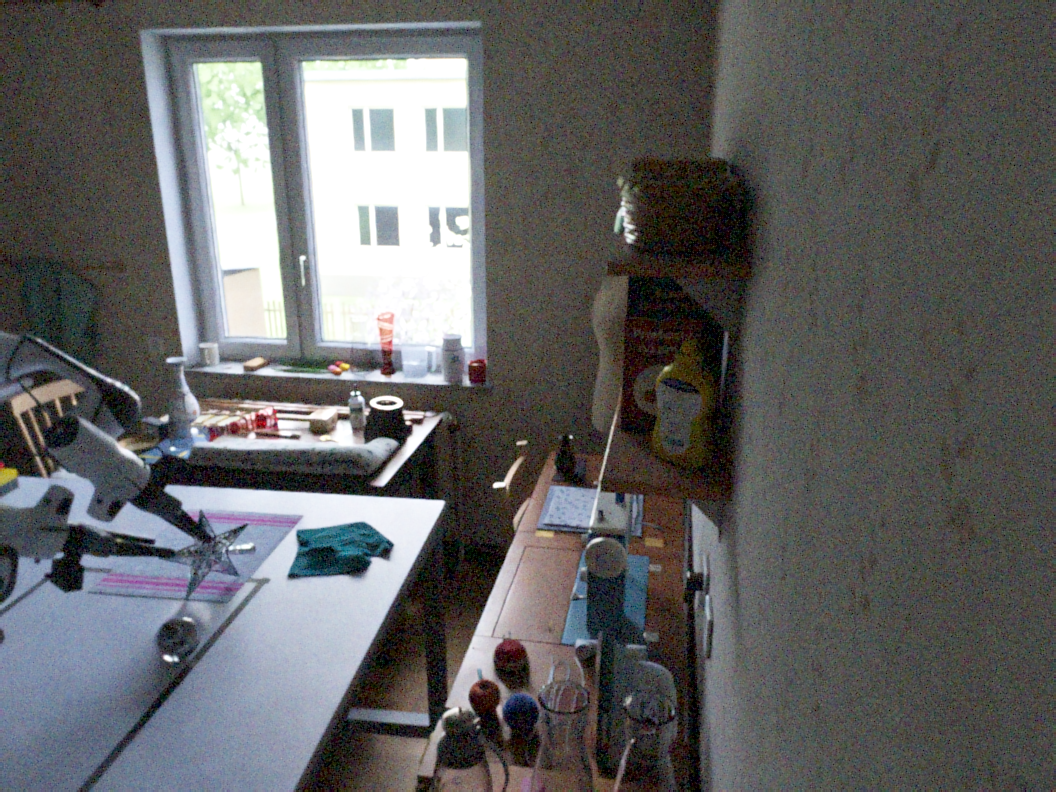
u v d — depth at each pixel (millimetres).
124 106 3279
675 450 1209
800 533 579
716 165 1383
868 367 411
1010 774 226
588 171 3023
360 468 2680
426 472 3267
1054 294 216
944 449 294
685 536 2899
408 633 3098
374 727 2317
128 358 3643
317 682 1416
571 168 3031
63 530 1396
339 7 3006
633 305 1345
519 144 3039
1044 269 223
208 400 3382
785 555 640
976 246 274
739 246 1211
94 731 1299
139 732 1297
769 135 924
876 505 381
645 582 2019
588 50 2894
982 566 254
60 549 1420
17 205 3508
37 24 3240
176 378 2961
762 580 768
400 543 1904
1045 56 230
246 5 3066
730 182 1103
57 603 1657
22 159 3436
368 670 1550
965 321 280
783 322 725
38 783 1194
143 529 1972
